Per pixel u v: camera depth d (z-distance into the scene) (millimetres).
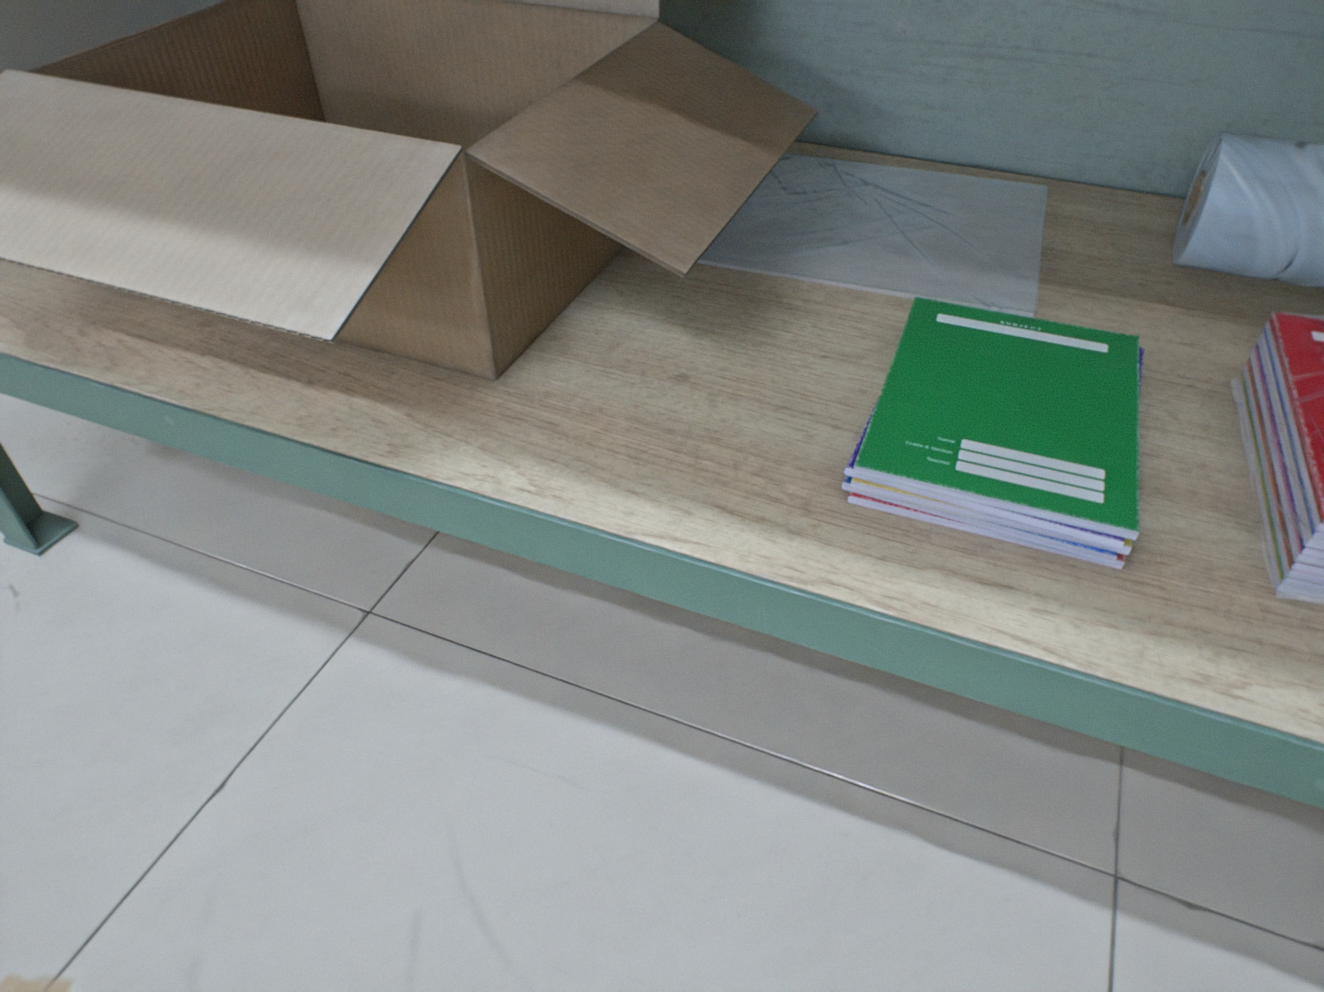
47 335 666
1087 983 559
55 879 610
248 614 782
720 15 944
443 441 572
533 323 646
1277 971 564
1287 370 532
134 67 699
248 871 614
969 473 505
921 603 471
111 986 560
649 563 508
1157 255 749
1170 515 519
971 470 507
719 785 660
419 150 516
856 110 950
